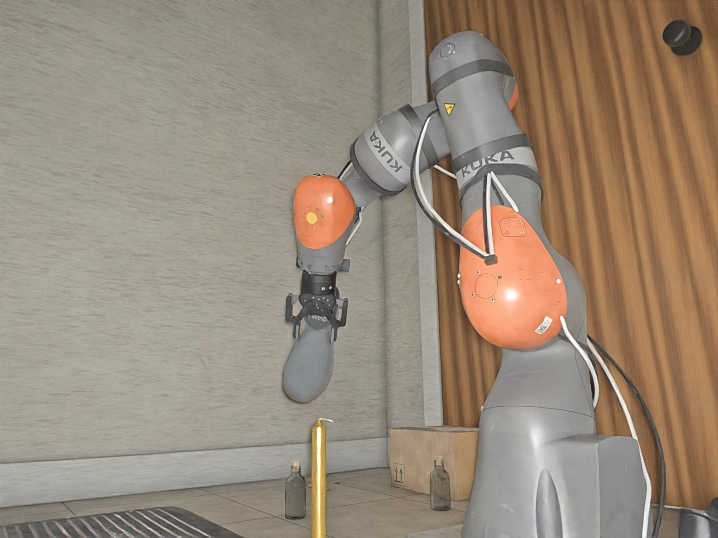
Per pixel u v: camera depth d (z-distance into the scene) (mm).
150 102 1492
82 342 1279
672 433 1042
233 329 1509
